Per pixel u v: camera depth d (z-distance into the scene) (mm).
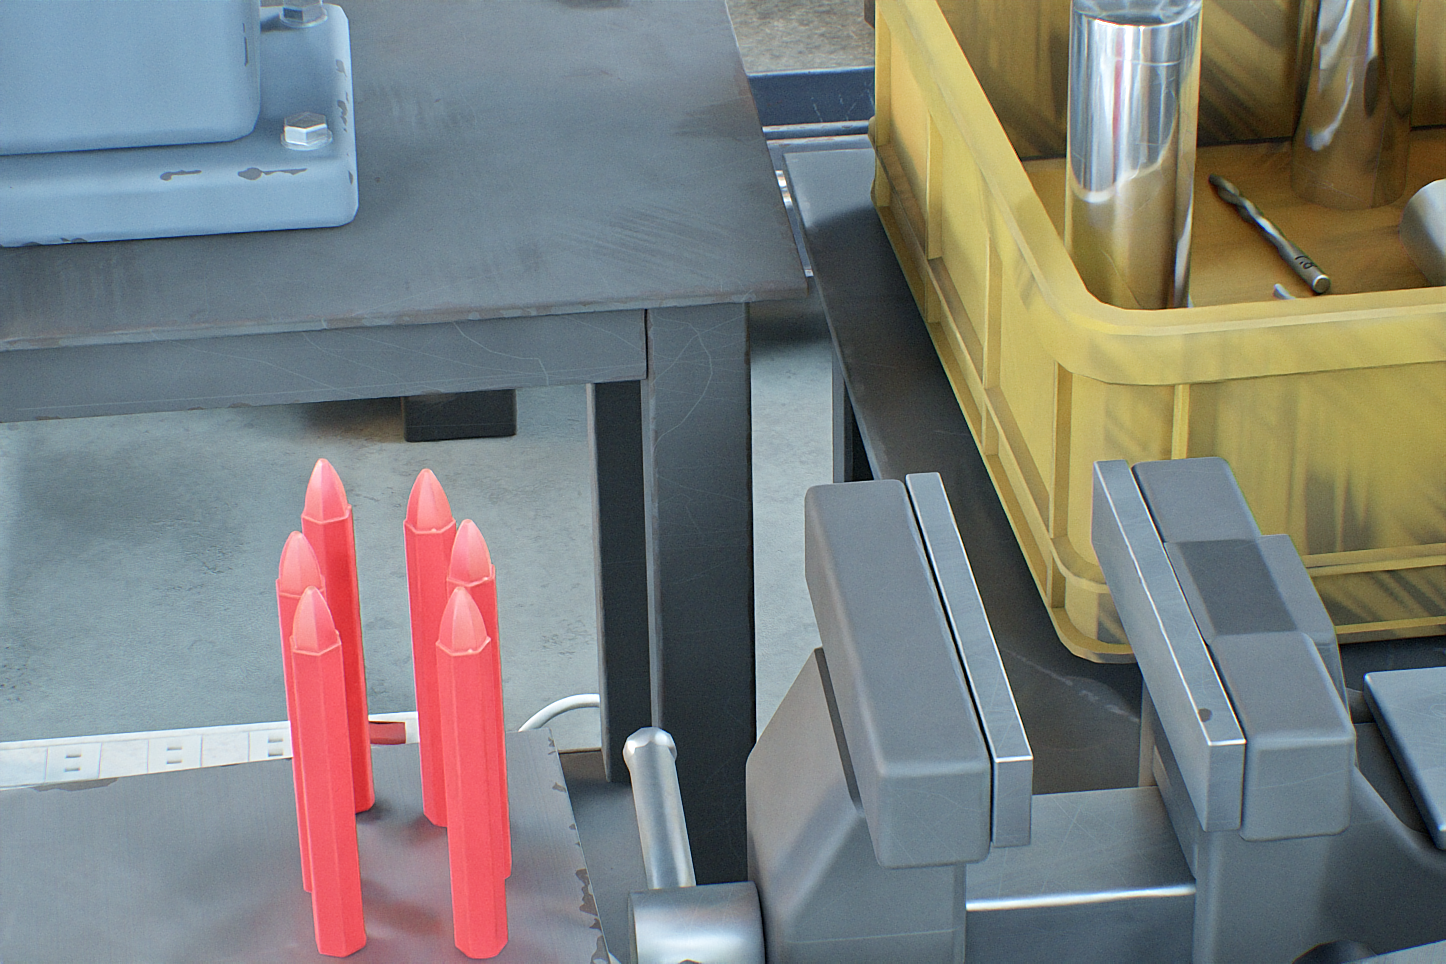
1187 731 993
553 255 1434
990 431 1426
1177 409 1258
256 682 2670
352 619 1034
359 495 2908
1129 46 1274
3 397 1416
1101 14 1280
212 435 3000
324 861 991
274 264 1432
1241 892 1031
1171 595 1034
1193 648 1009
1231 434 1271
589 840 1949
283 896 1031
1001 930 1055
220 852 1050
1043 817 1086
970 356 1440
